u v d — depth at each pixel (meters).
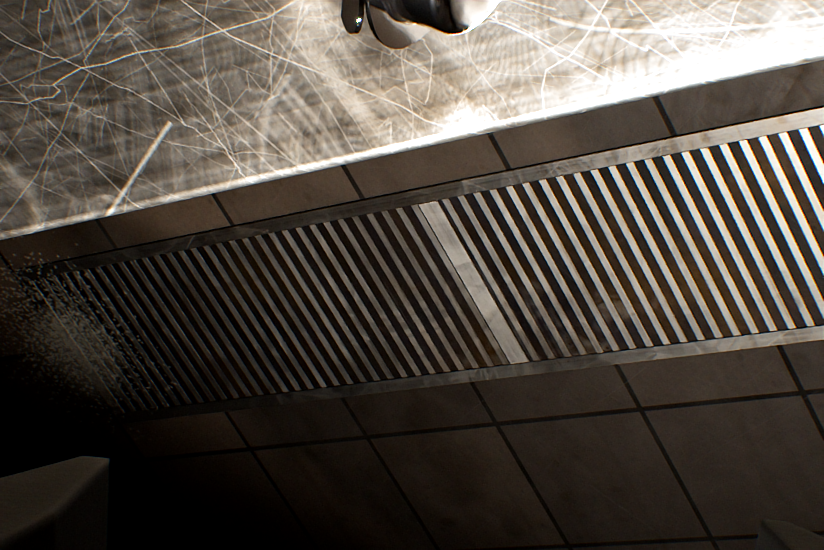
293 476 1.868
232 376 1.810
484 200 1.520
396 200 1.563
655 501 1.658
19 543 0.084
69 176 0.447
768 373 1.504
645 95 0.359
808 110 1.329
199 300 1.758
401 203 1.563
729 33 0.341
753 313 1.471
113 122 0.428
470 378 1.661
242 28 0.392
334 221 1.613
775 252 1.422
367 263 1.627
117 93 0.422
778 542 0.099
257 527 1.951
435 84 0.379
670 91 0.356
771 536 0.101
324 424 1.795
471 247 1.560
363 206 1.585
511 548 1.788
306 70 0.392
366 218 1.594
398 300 1.640
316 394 1.769
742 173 1.390
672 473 1.626
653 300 1.509
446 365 1.665
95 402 1.938
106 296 1.816
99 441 1.979
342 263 1.642
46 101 0.434
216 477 1.927
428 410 1.715
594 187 1.462
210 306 1.758
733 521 1.630
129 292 1.797
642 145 1.414
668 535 1.679
